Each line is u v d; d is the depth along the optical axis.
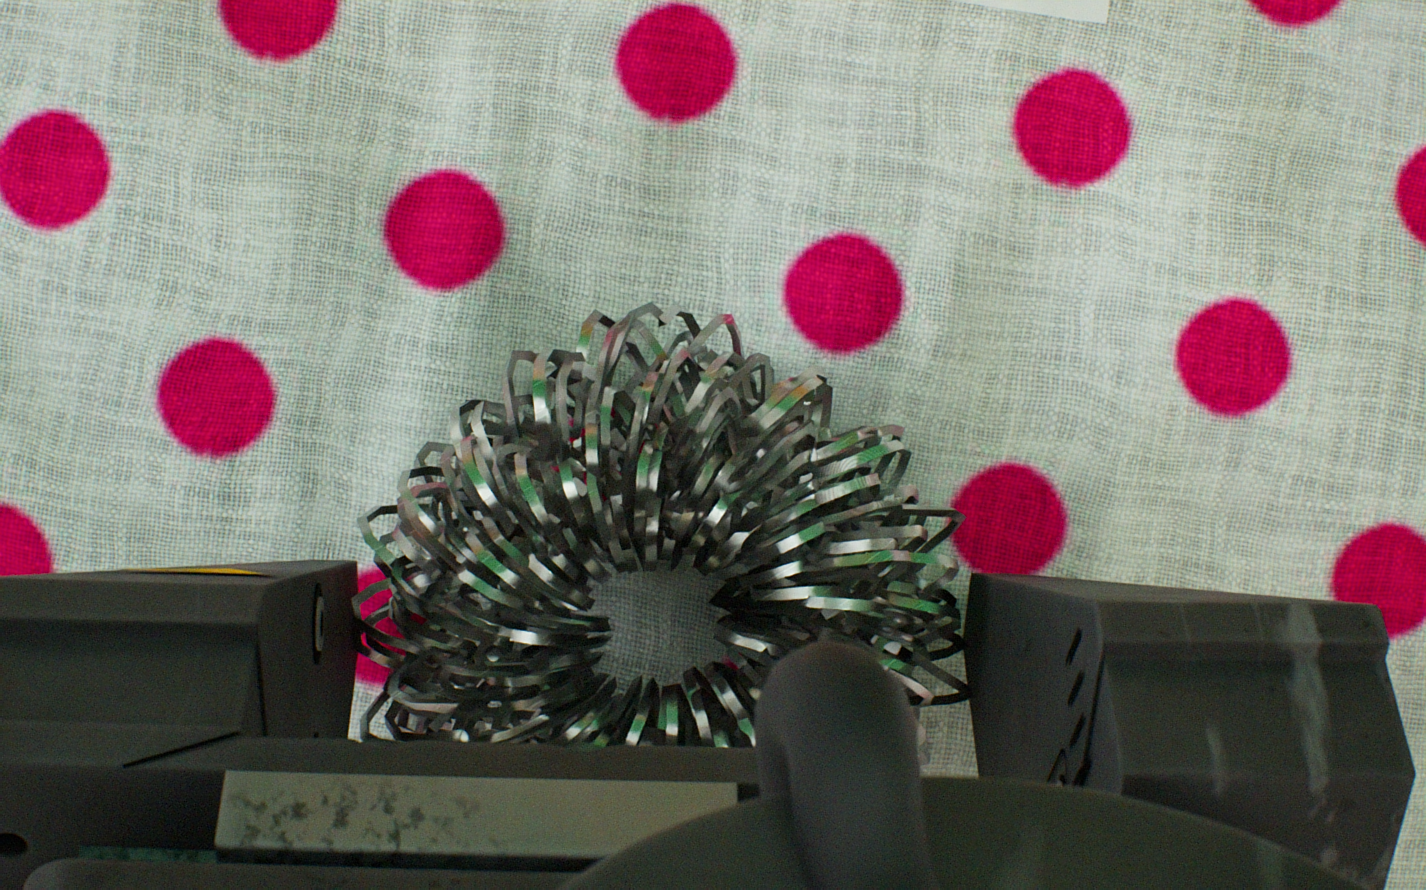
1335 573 0.346
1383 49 0.342
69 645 0.241
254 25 0.339
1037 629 0.281
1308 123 0.342
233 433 0.341
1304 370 0.344
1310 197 0.343
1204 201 0.343
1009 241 0.342
